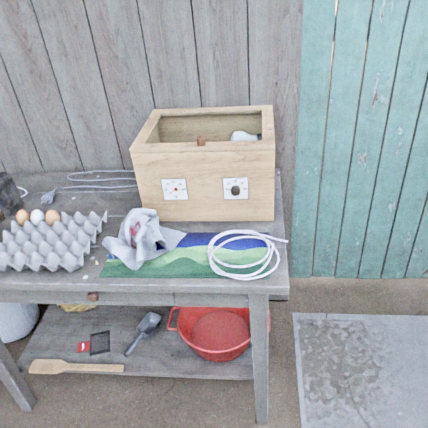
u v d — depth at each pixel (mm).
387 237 1776
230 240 1101
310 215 1745
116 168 1520
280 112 1325
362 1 1242
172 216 1194
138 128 1411
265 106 1259
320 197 1686
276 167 1450
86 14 1206
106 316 1635
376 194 1651
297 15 1149
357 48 1325
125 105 1365
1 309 1665
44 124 1438
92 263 1073
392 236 1769
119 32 1225
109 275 1027
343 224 1756
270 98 1301
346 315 1786
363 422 1396
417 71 1349
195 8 1163
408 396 1461
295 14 1147
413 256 1825
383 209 1691
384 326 1722
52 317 1652
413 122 1455
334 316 1786
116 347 1505
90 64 1293
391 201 1664
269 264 1014
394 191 1634
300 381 1542
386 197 1655
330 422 1404
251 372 1376
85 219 1225
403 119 1452
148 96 1338
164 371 1405
